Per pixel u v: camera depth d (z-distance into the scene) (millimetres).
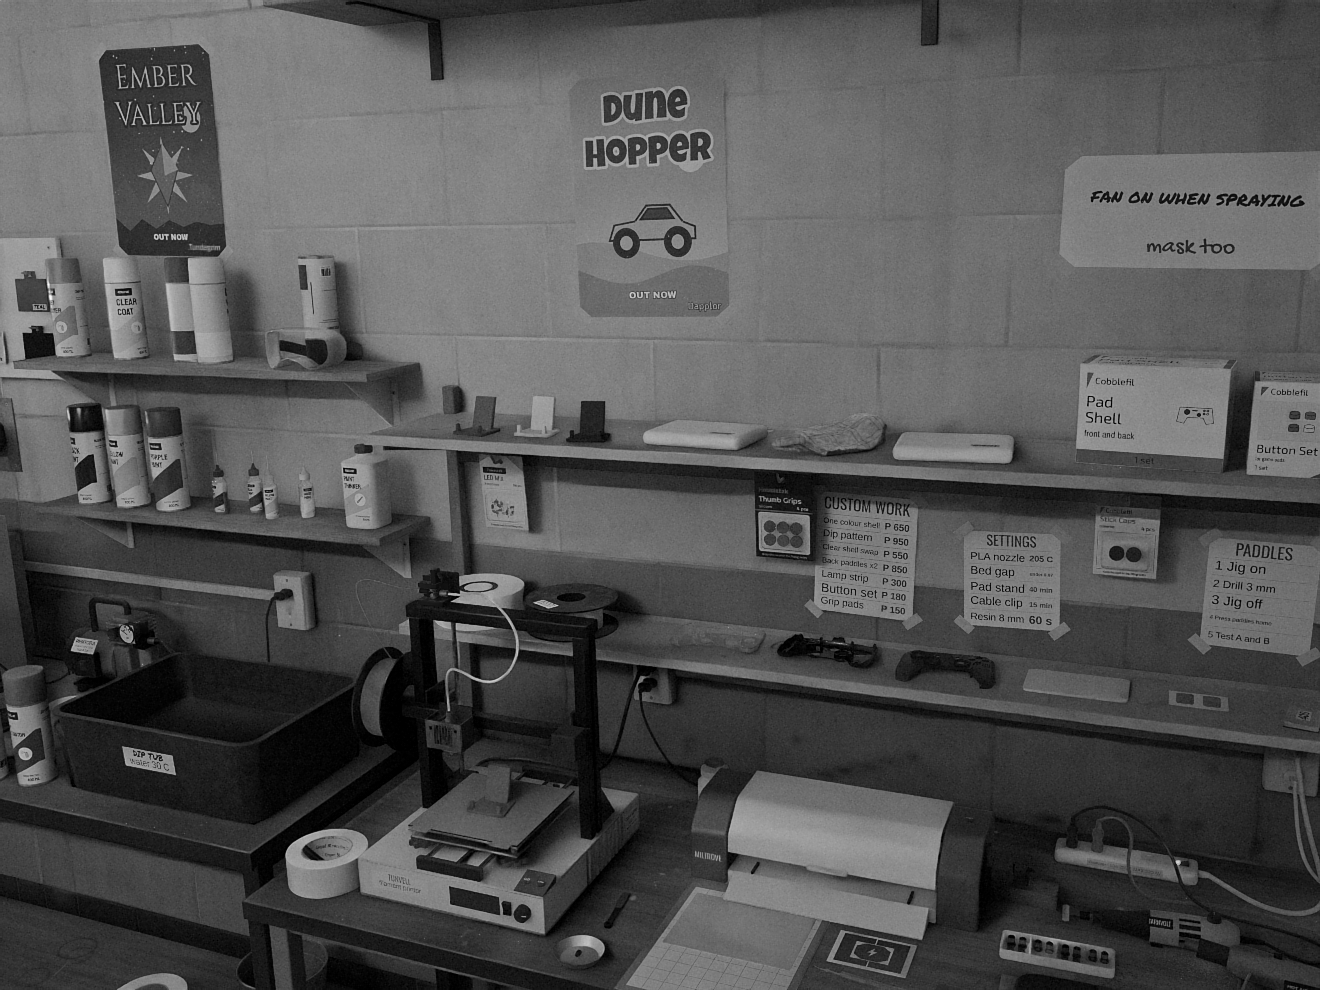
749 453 1864
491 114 2169
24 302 2654
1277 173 1724
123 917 3021
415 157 2246
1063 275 1862
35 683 2164
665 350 2140
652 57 2034
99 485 2561
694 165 2044
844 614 2120
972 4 1829
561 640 2125
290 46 2296
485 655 2430
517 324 2241
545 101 2124
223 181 2422
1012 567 1988
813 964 1711
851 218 1969
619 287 2145
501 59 2138
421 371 2342
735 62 1983
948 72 1862
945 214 1910
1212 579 1874
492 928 1815
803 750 2207
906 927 1773
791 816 1882
